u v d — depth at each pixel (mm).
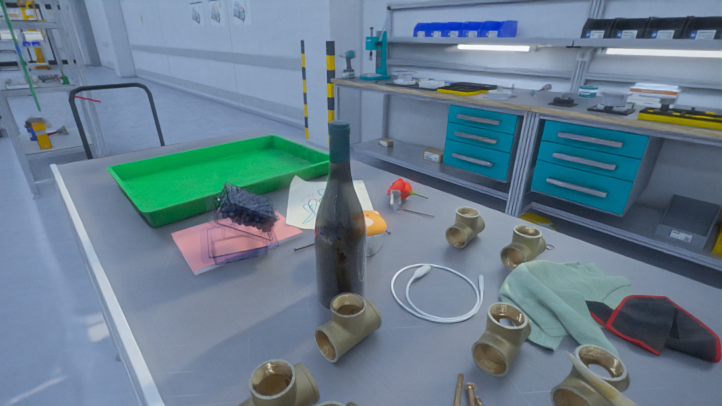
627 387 418
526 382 450
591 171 1914
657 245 1952
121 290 609
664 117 1631
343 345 464
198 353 489
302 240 759
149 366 470
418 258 700
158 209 780
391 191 889
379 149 3482
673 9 2035
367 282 631
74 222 786
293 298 592
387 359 482
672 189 2257
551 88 2487
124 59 10808
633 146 1749
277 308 570
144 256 702
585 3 2326
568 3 2394
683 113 1628
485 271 662
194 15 6803
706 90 2026
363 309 473
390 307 573
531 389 442
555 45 2458
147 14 8818
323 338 495
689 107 1984
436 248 733
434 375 459
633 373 463
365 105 4074
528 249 654
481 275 639
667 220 2156
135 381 449
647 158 1872
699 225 2101
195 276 645
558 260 695
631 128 1745
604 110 1832
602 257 706
